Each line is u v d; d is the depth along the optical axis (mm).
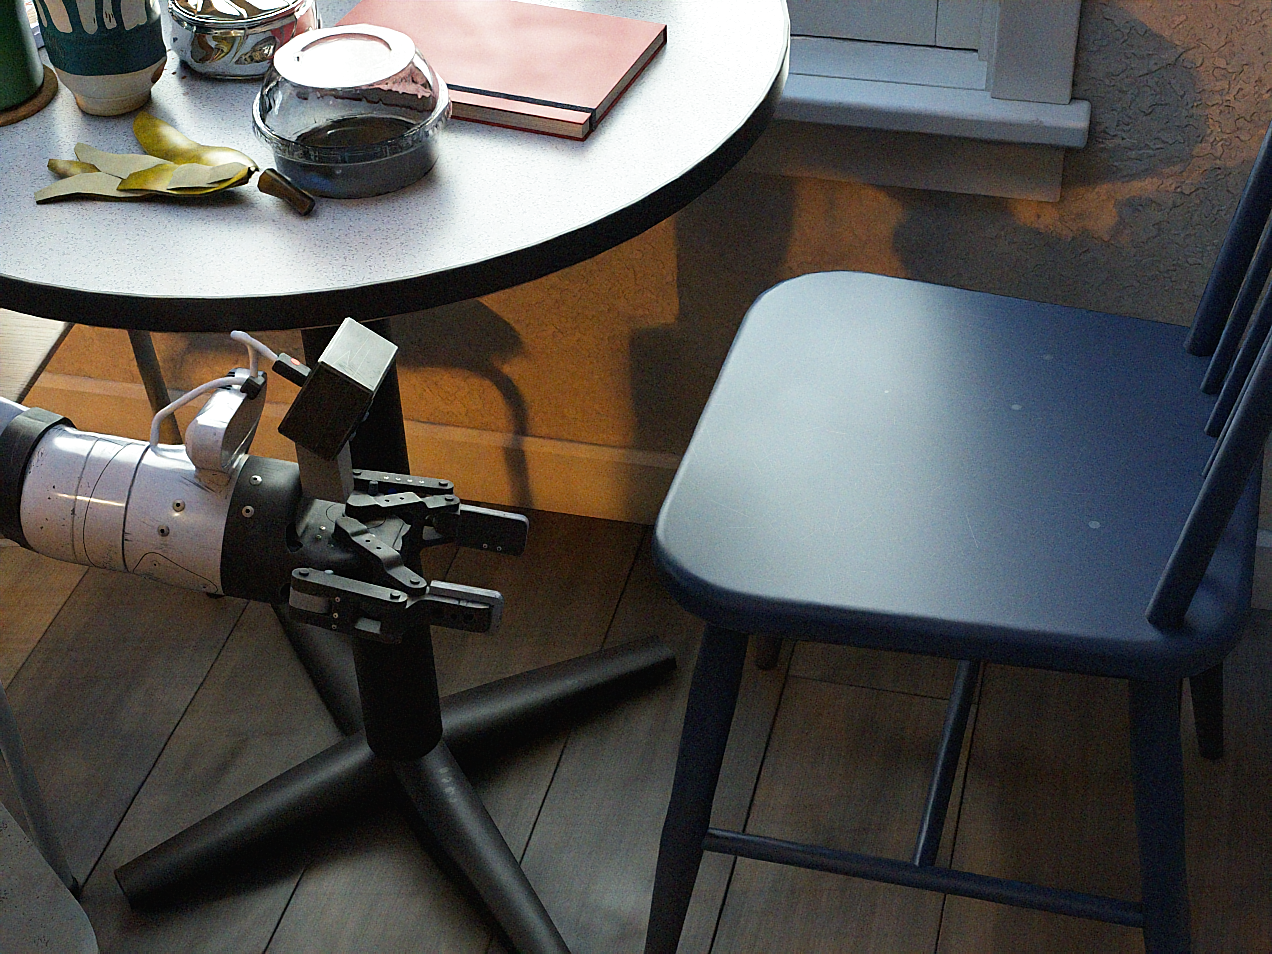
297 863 1795
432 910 1749
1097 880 1751
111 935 1740
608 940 1718
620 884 1765
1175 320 1842
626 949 1711
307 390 1015
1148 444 1483
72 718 1942
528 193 1225
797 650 1981
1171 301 1831
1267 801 1814
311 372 1012
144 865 1757
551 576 2076
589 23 1366
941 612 1352
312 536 1062
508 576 2078
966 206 1822
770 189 1861
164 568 1060
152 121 1289
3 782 1880
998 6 1682
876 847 1788
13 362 1616
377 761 1806
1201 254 1795
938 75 1769
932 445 1490
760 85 1319
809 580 1381
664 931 1614
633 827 1814
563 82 1304
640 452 2084
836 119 1749
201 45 1332
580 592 2056
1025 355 1572
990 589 1368
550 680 1897
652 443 2079
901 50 1806
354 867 1789
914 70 1777
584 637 2005
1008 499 1440
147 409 2209
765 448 1494
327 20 1411
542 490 2141
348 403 1015
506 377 2072
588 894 1757
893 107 1731
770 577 1384
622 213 1209
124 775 1882
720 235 1905
